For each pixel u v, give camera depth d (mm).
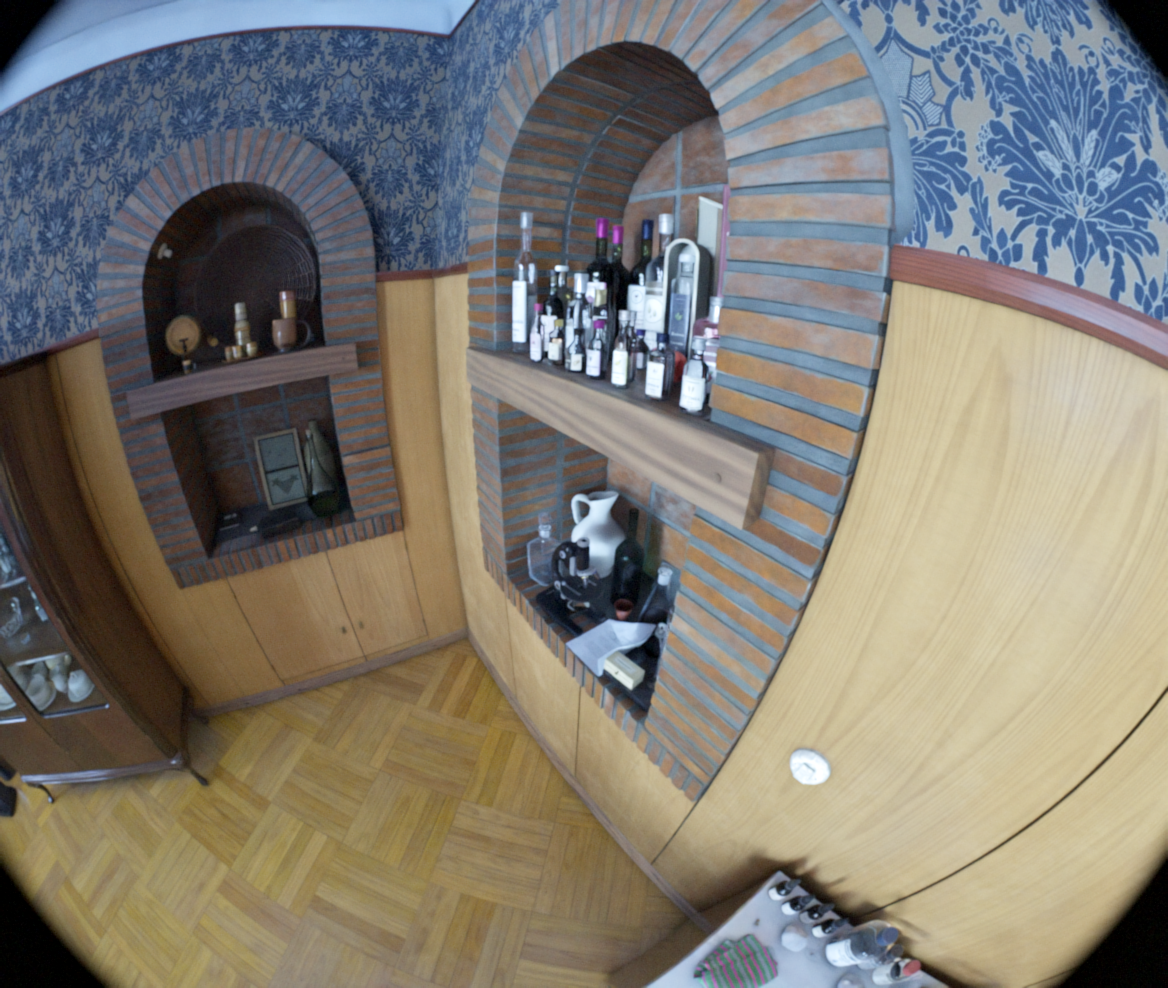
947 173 232
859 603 412
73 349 655
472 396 1242
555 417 775
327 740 1422
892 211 276
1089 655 167
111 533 911
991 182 198
